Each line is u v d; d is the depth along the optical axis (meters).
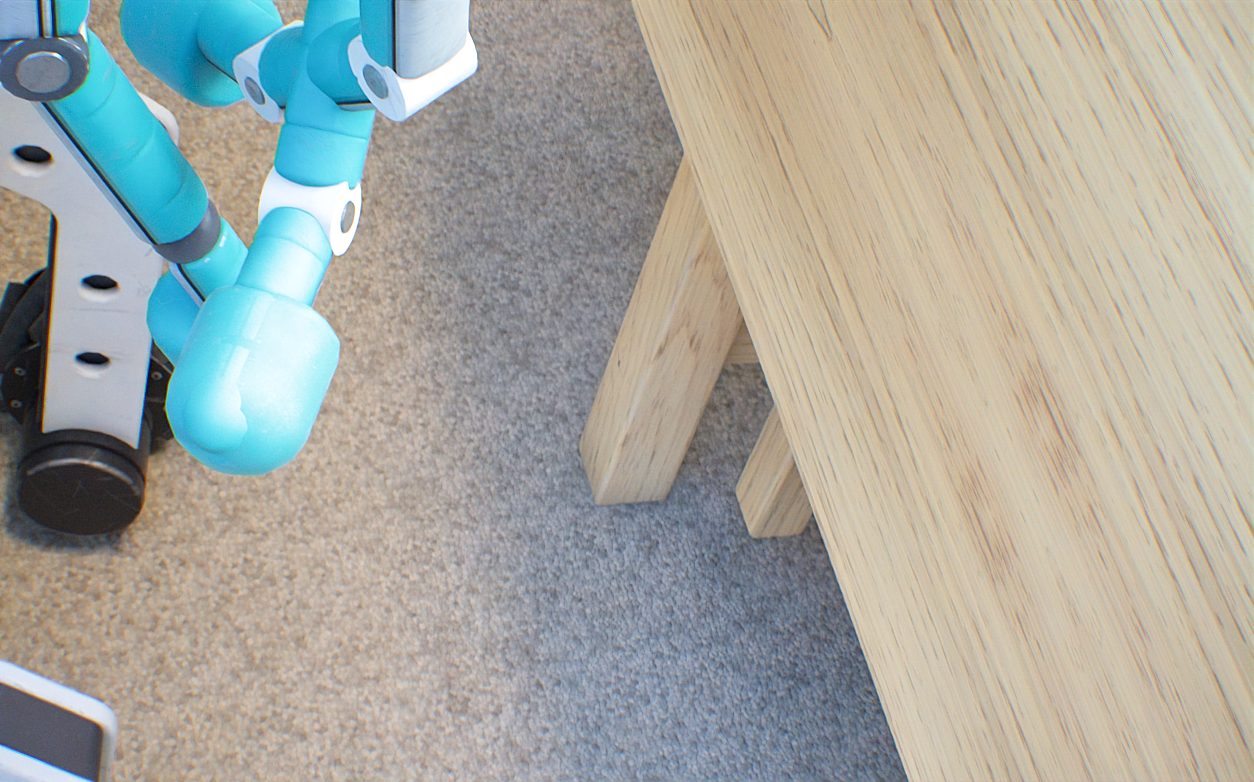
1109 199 0.544
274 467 0.354
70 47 0.338
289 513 1.111
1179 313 0.518
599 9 1.392
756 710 1.101
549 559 1.129
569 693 1.083
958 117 0.614
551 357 1.211
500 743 1.058
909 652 0.661
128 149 0.359
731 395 1.223
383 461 1.143
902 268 0.652
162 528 1.088
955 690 0.635
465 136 1.298
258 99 0.382
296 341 0.351
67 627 1.043
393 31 0.323
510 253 1.250
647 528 1.155
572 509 1.152
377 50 0.329
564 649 1.098
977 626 0.621
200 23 0.390
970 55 0.605
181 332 0.398
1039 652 0.589
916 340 0.646
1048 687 0.585
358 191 0.368
